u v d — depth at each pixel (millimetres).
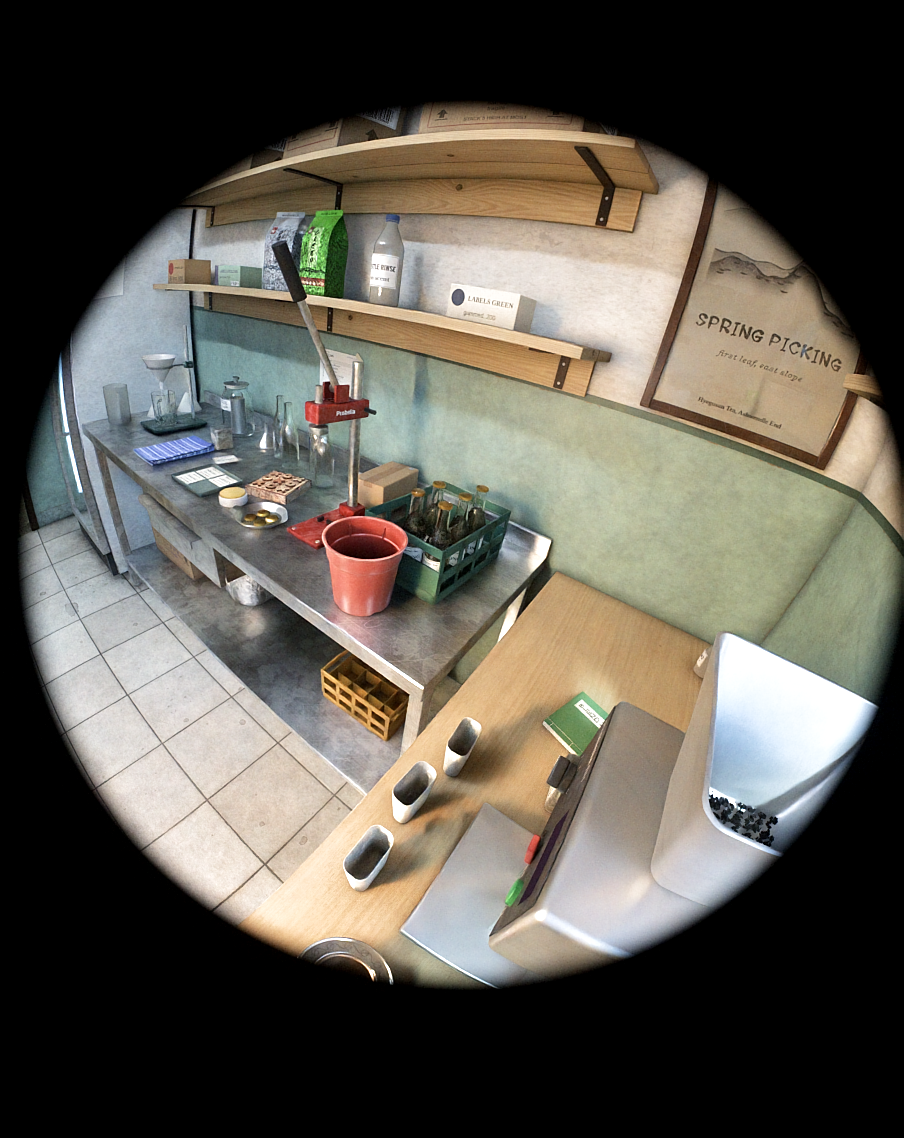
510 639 853
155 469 1160
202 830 1052
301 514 1086
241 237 1322
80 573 1831
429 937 376
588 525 1032
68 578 1778
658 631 969
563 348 682
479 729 577
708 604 933
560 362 899
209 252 1454
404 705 1372
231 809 1133
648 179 605
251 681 1345
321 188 1047
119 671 1438
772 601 845
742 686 245
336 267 1024
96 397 1454
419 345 1085
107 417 1532
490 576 993
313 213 1098
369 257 1077
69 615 1590
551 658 826
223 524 975
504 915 259
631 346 821
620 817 246
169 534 1139
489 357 990
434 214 925
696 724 223
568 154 592
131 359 1517
